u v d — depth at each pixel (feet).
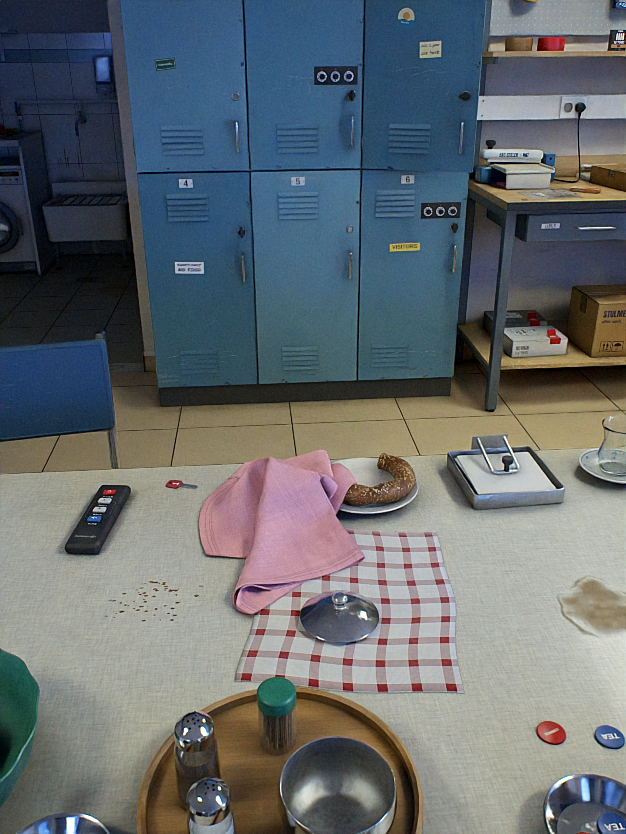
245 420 10.236
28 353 5.134
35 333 13.513
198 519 3.634
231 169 9.260
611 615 2.993
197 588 3.163
